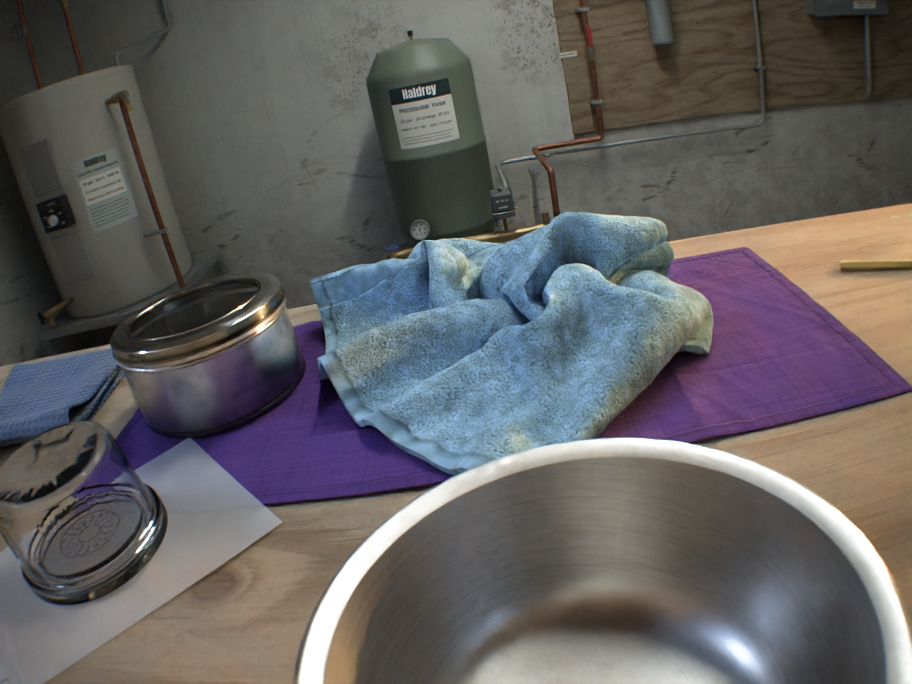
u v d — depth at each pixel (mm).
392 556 175
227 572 261
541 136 2448
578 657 191
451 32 2270
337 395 384
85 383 457
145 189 2049
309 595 242
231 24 2242
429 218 2140
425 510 185
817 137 2408
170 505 309
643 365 306
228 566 264
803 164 2464
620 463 190
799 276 409
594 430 286
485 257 522
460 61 1977
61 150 1806
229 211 2588
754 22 2165
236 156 2482
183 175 2514
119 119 1919
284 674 206
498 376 337
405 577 179
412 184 2102
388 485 296
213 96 2369
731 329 361
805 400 285
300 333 484
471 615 199
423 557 184
